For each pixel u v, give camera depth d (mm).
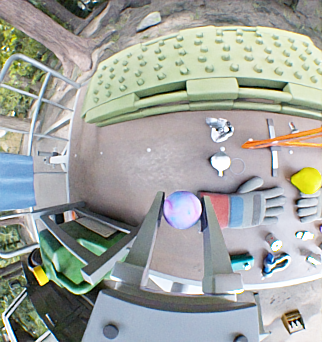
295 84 114
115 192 385
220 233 69
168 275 310
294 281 132
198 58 192
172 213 85
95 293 1537
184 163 300
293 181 174
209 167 276
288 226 182
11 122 1914
